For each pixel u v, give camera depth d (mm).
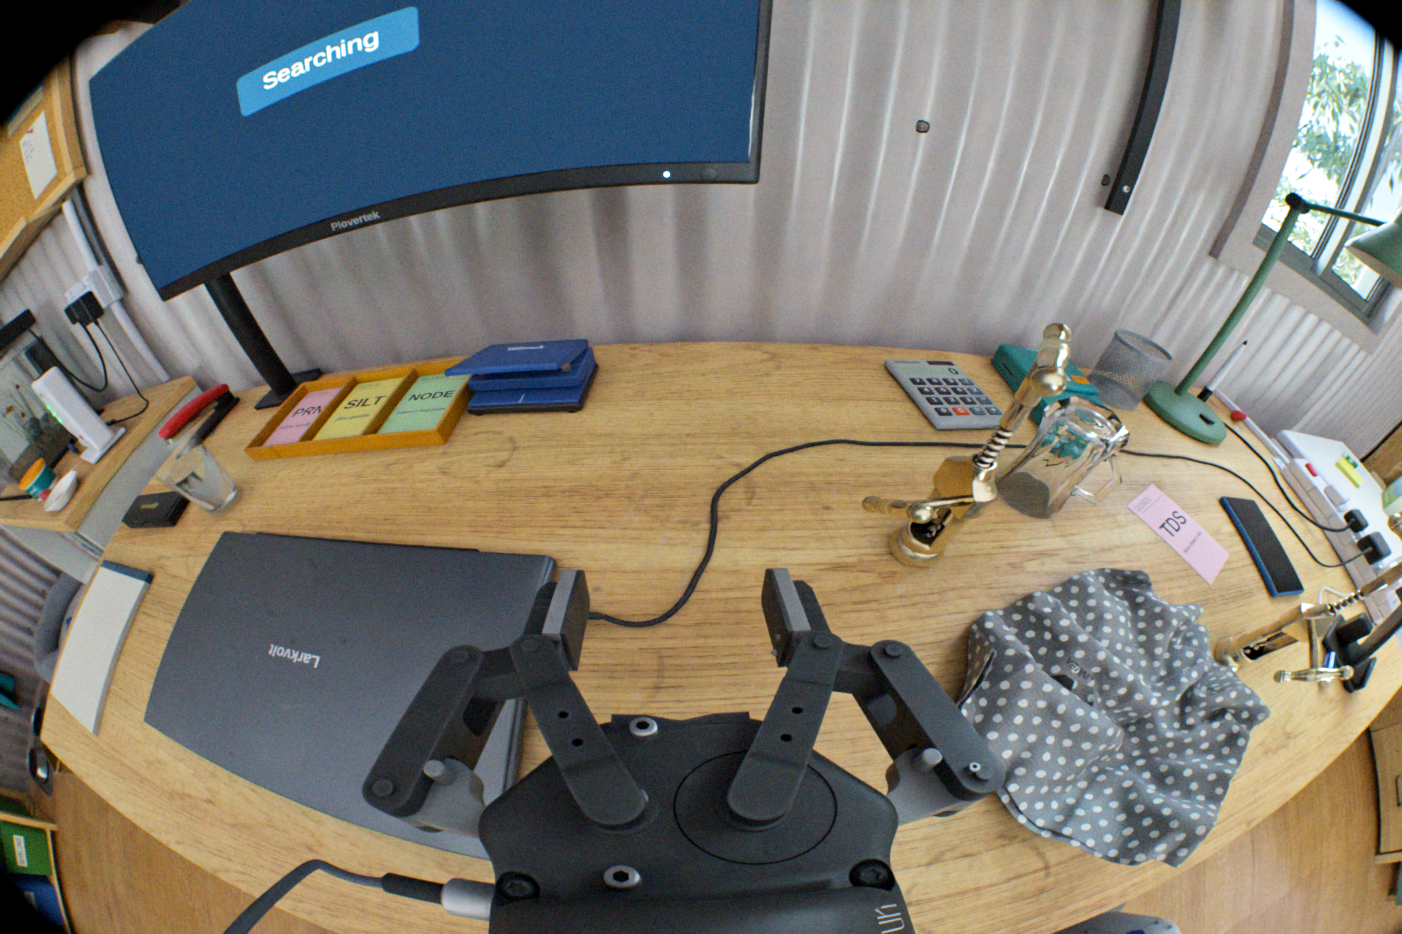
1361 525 265
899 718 103
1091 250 392
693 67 151
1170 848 105
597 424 389
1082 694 208
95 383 350
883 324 518
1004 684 217
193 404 349
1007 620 265
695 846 64
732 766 84
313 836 134
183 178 109
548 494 331
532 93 154
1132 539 316
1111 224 350
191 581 242
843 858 62
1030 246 405
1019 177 318
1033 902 129
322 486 328
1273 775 147
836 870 59
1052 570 295
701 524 317
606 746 81
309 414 391
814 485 346
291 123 118
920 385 432
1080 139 263
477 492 330
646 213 374
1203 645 220
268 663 193
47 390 155
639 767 82
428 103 143
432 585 248
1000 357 478
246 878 89
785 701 97
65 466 259
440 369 438
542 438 375
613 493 334
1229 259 339
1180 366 542
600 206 368
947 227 384
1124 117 224
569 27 114
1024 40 170
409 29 86
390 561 257
